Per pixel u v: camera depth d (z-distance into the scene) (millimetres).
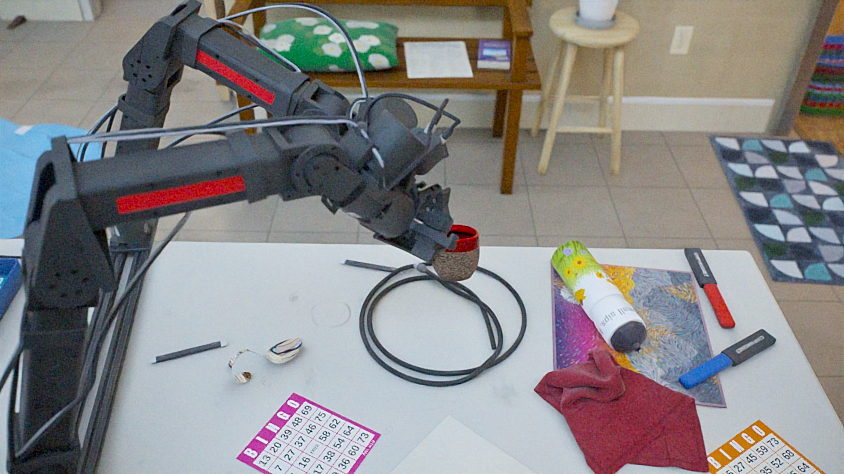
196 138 2990
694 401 1023
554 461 951
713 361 1070
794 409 1022
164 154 680
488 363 1063
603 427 974
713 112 3030
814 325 2191
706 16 2789
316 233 2510
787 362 1090
